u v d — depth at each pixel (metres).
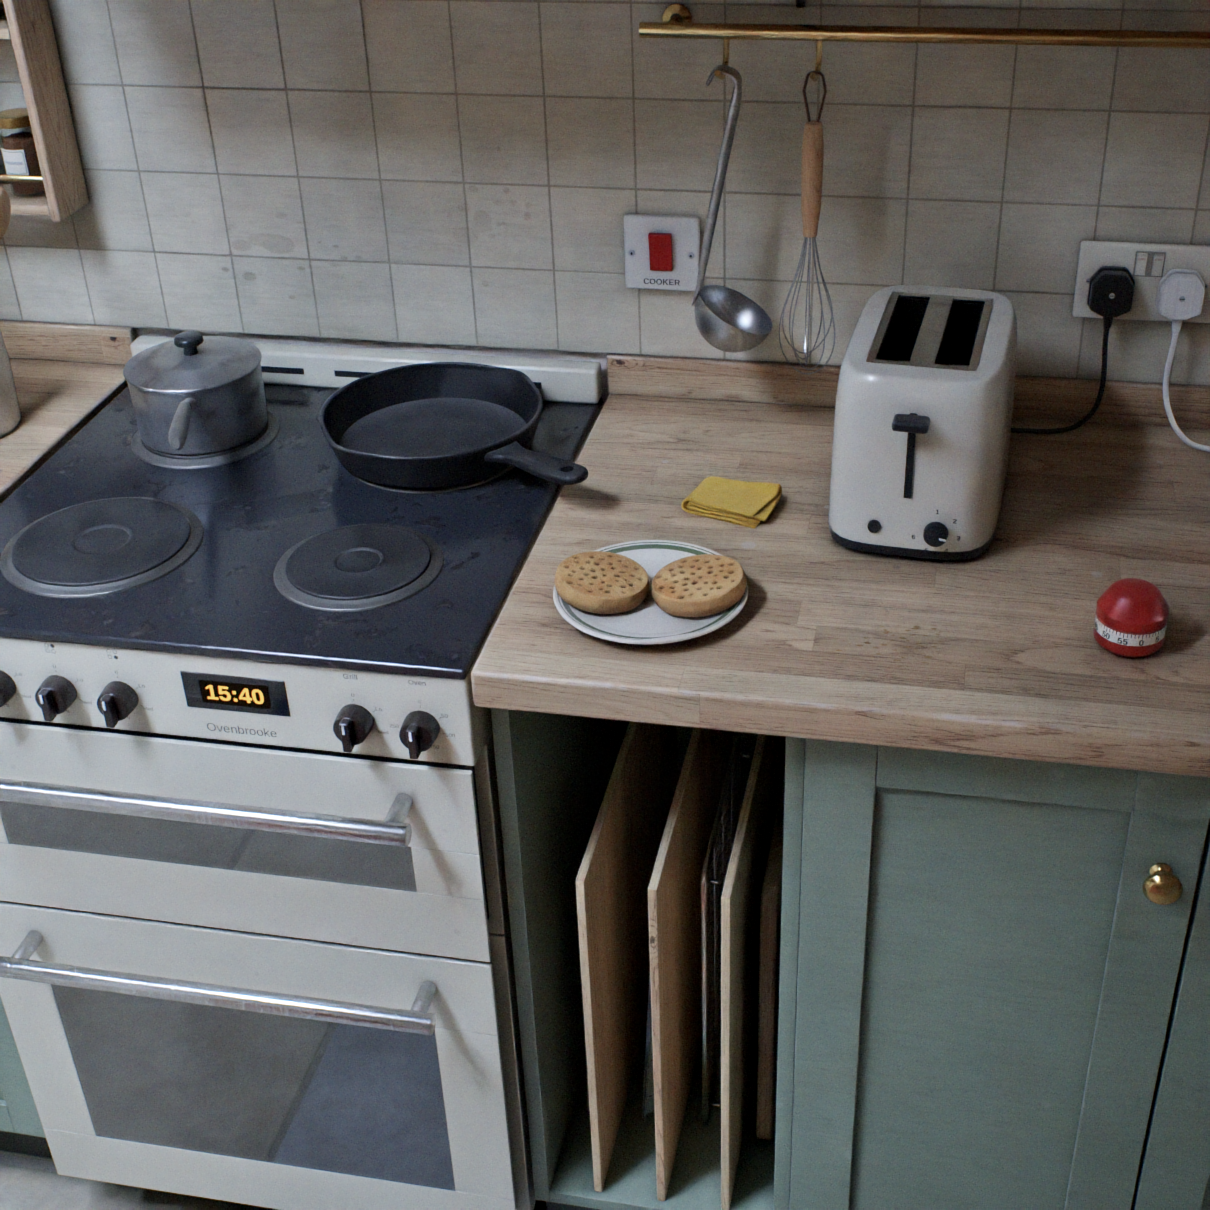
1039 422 1.882
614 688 1.466
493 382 1.939
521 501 1.769
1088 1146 1.692
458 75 1.816
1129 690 1.435
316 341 2.043
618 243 1.882
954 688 1.445
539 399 1.857
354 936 1.710
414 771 1.573
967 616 1.543
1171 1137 1.662
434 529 1.723
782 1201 1.864
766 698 1.442
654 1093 1.826
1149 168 1.721
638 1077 2.081
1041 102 1.708
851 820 1.529
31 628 1.582
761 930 1.802
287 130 1.890
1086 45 1.618
